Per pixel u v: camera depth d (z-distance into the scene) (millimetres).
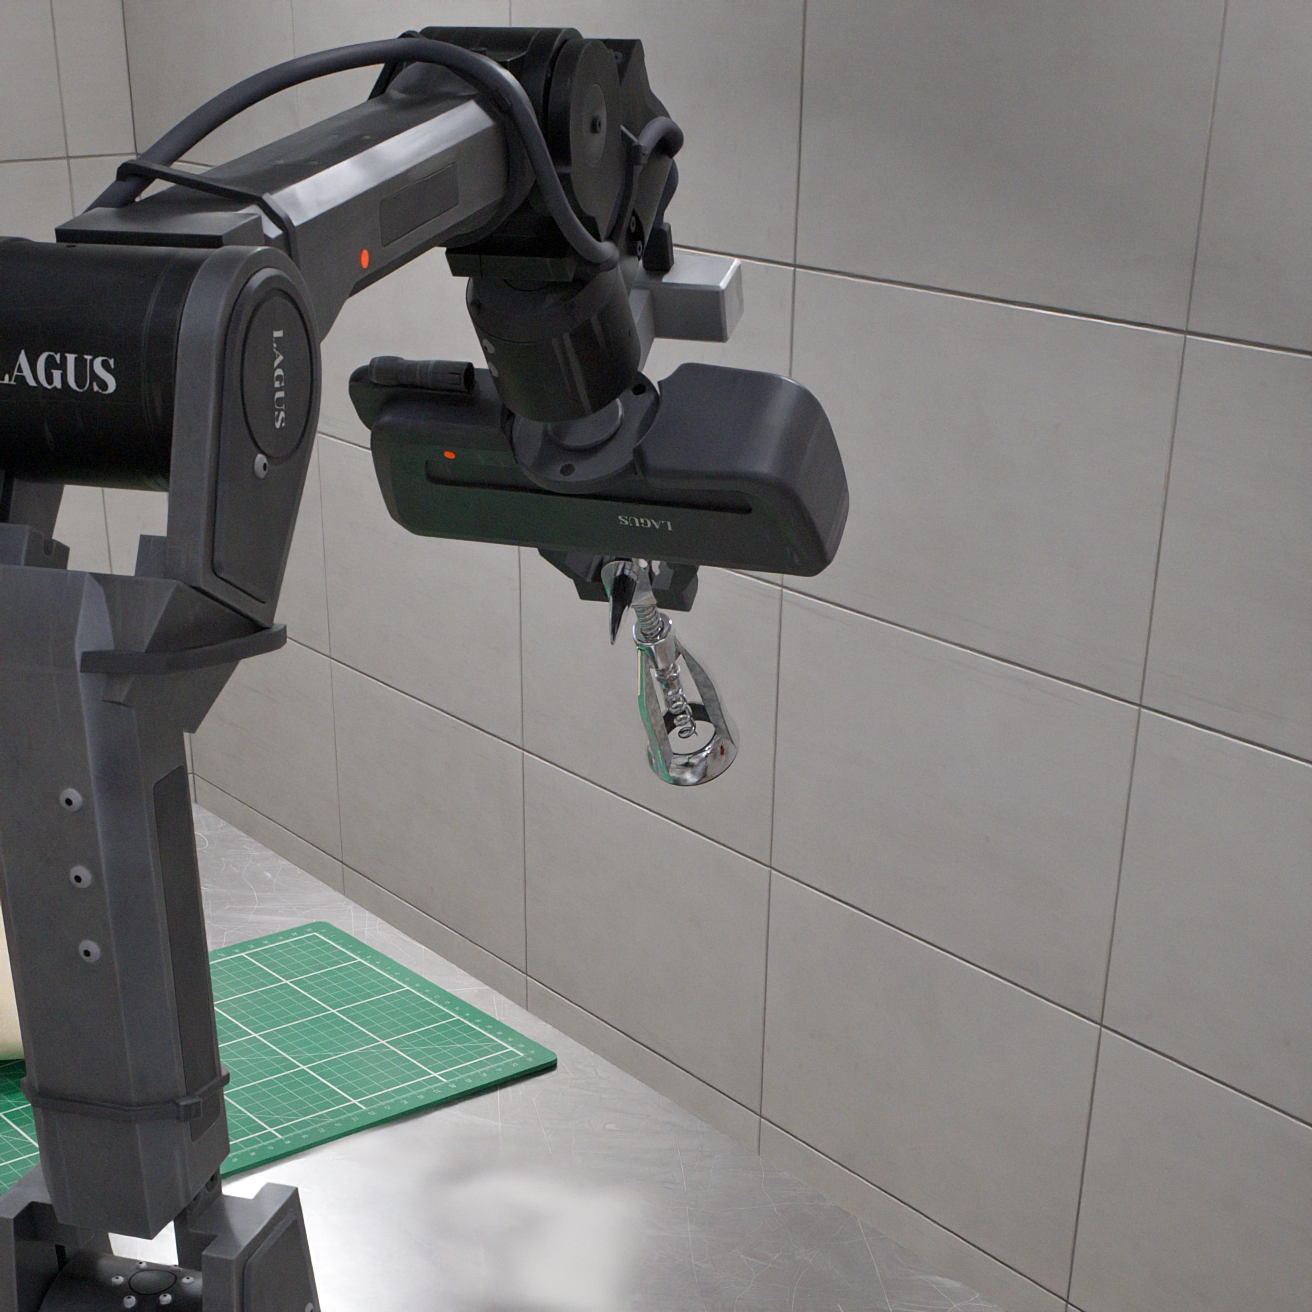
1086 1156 2002
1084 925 1921
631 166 810
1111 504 1764
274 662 3047
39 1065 616
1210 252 1622
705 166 2044
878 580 2011
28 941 596
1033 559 1849
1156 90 1621
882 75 1835
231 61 2687
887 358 1922
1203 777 1766
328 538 2824
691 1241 1038
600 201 789
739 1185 1083
